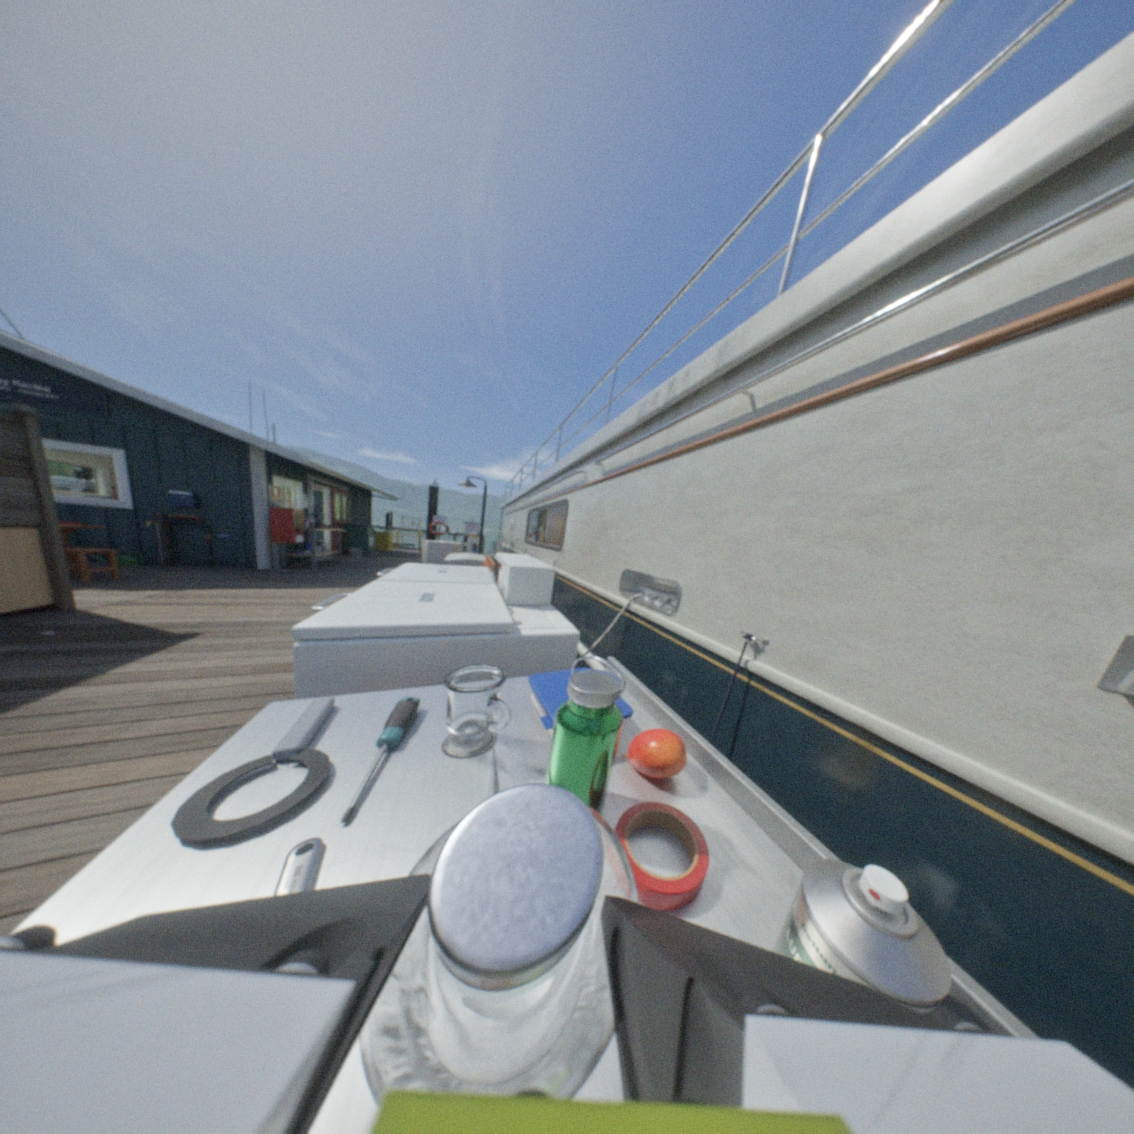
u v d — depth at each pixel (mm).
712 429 1056
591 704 283
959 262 531
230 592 3316
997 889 447
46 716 1268
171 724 1292
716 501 1014
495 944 53
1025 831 428
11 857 779
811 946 176
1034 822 423
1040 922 413
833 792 645
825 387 721
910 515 565
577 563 2227
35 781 985
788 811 727
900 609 568
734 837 323
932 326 557
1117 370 392
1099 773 383
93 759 1088
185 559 4385
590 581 1973
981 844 463
